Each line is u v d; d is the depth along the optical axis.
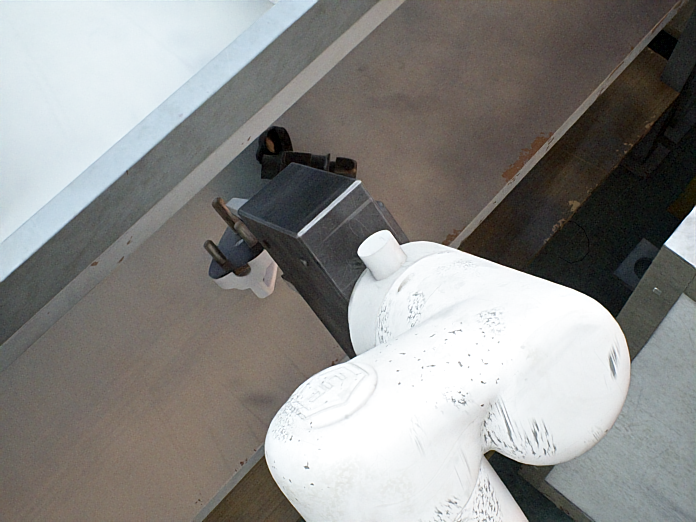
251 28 0.454
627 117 1.720
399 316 0.511
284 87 0.491
